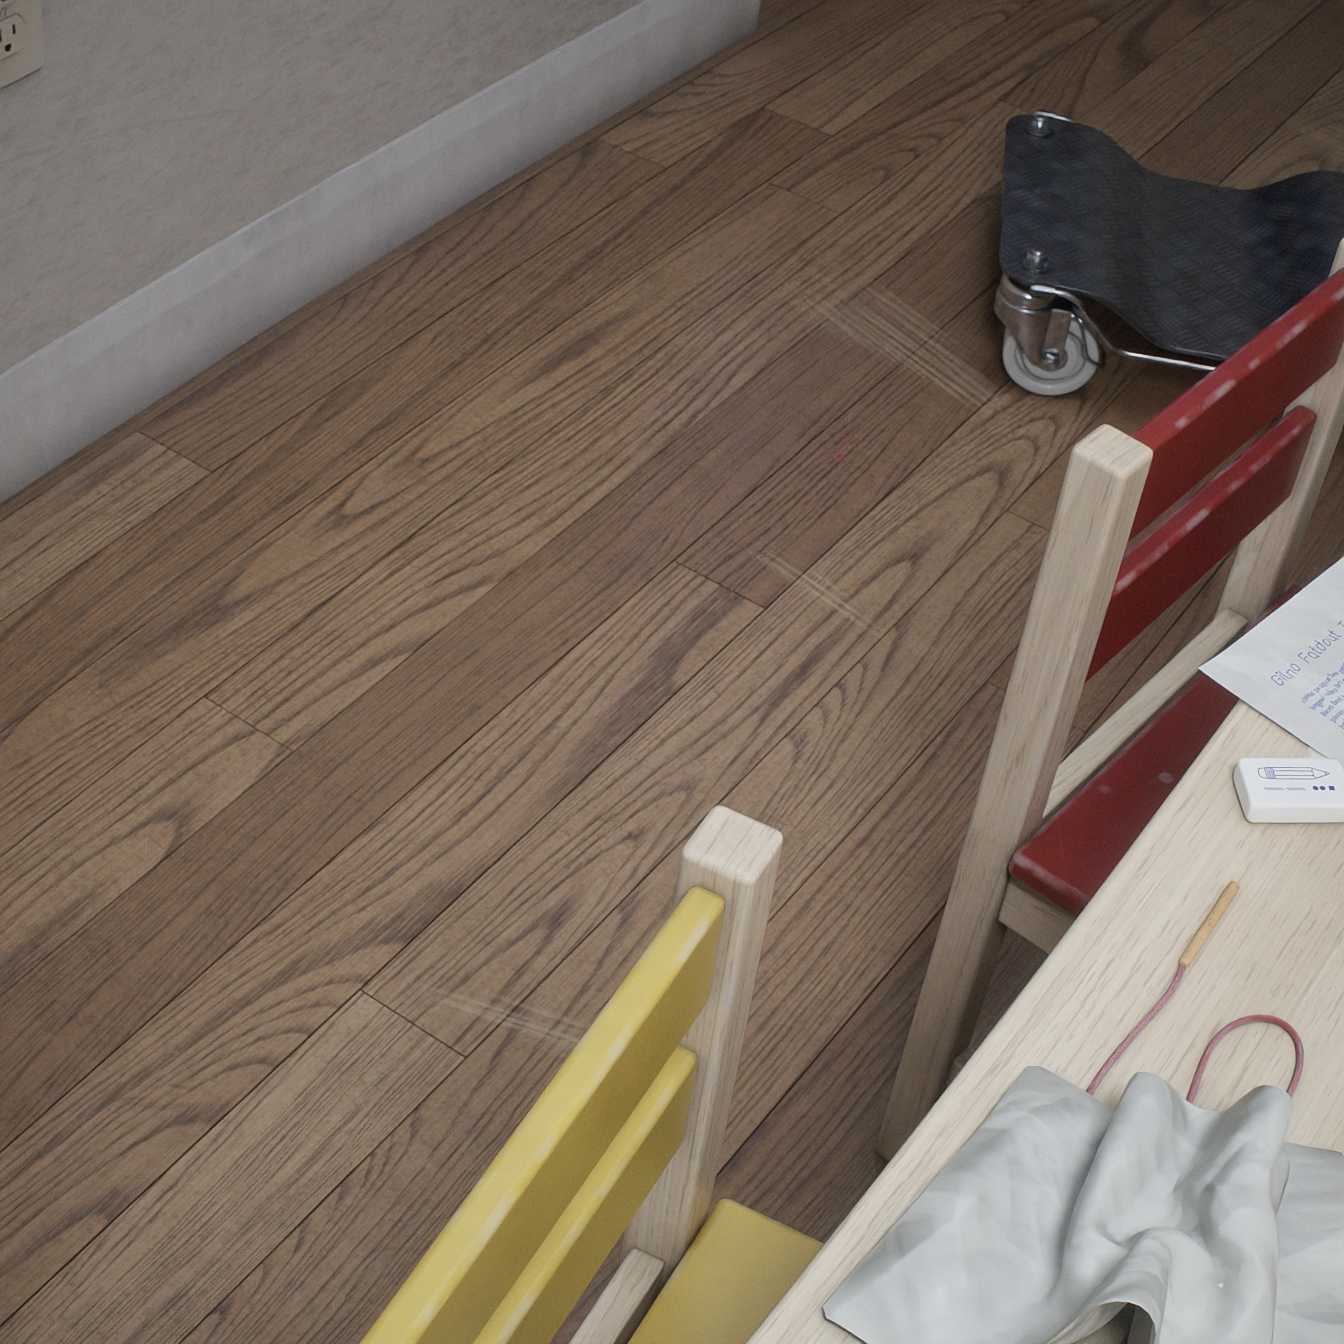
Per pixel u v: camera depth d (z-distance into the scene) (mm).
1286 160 2243
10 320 1576
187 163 1662
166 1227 1221
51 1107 1272
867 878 1468
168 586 1605
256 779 1477
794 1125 1319
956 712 1590
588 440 1776
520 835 1465
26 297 1579
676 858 1464
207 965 1360
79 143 1547
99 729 1495
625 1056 711
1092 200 1899
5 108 1465
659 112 2171
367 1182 1259
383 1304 1202
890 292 1975
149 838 1430
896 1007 1391
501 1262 673
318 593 1615
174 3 1558
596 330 1887
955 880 1134
